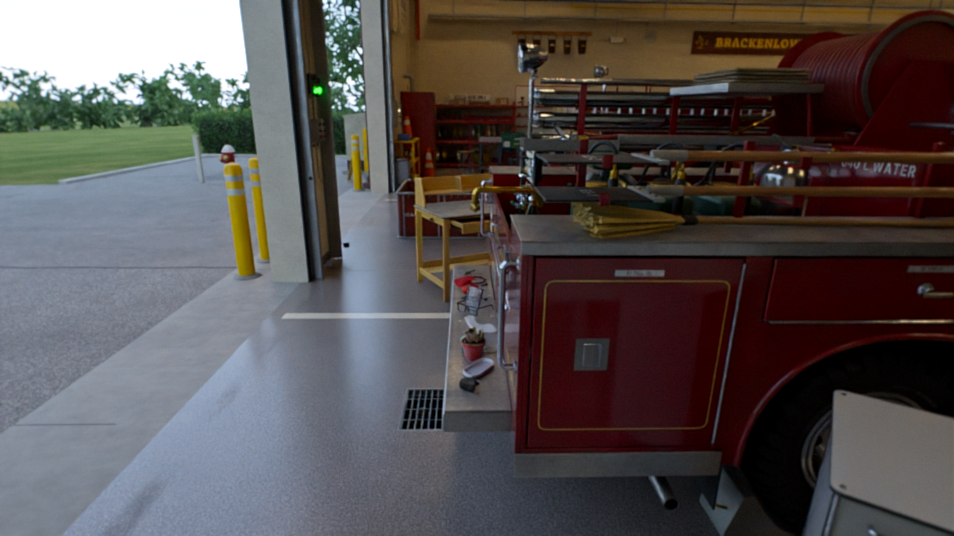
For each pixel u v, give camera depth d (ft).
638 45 44.382
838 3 43.911
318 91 15.699
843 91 7.898
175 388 9.521
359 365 10.457
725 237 5.100
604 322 5.187
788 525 6.485
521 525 6.491
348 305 13.613
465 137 46.157
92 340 11.407
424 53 43.984
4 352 10.808
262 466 7.491
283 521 6.505
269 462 7.577
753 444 6.052
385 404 9.095
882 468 3.273
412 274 16.217
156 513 6.607
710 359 5.360
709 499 6.193
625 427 5.582
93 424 8.428
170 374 10.012
